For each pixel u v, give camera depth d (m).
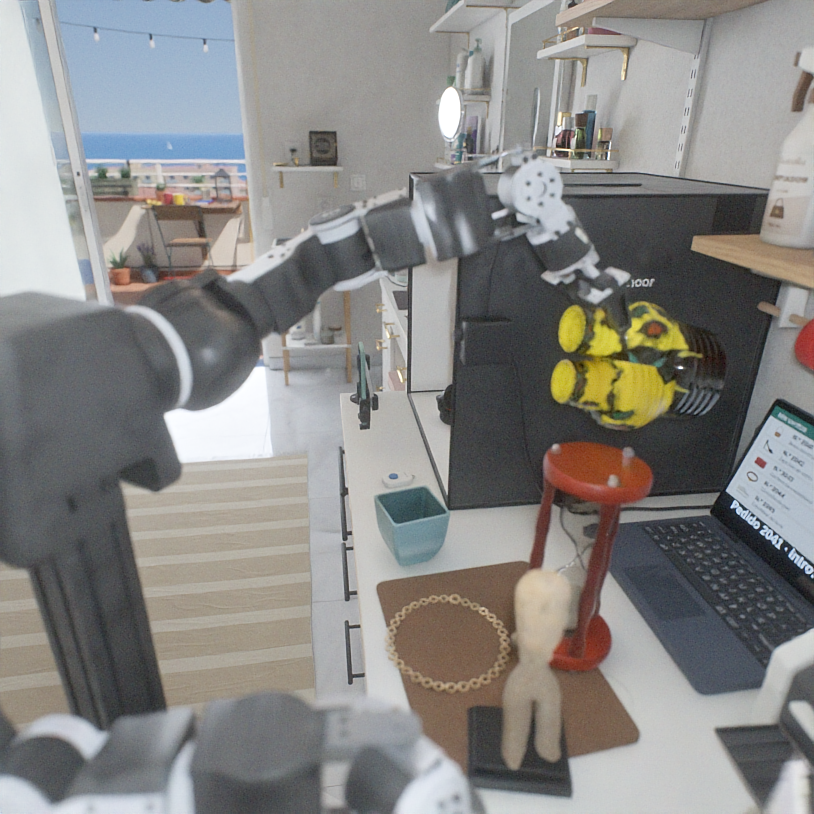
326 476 2.656
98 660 0.529
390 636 0.764
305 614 1.890
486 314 0.879
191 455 2.819
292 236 3.535
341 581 2.037
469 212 0.664
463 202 0.658
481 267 0.870
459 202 0.658
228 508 2.417
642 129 1.381
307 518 2.357
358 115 3.322
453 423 0.963
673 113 1.259
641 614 0.803
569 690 0.695
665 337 0.731
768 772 0.553
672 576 0.859
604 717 0.663
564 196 0.841
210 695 1.616
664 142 1.297
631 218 0.869
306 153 3.365
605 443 1.019
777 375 1.003
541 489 1.002
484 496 1.031
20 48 3.016
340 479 1.275
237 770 0.329
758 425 0.991
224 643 1.780
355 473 1.142
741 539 0.925
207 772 0.331
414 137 3.403
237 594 1.968
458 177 0.645
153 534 2.258
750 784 0.543
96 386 0.439
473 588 0.849
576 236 0.682
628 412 0.739
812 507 0.830
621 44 1.386
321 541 2.235
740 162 1.067
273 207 3.457
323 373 3.787
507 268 0.875
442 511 0.886
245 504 2.444
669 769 0.615
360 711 0.374
